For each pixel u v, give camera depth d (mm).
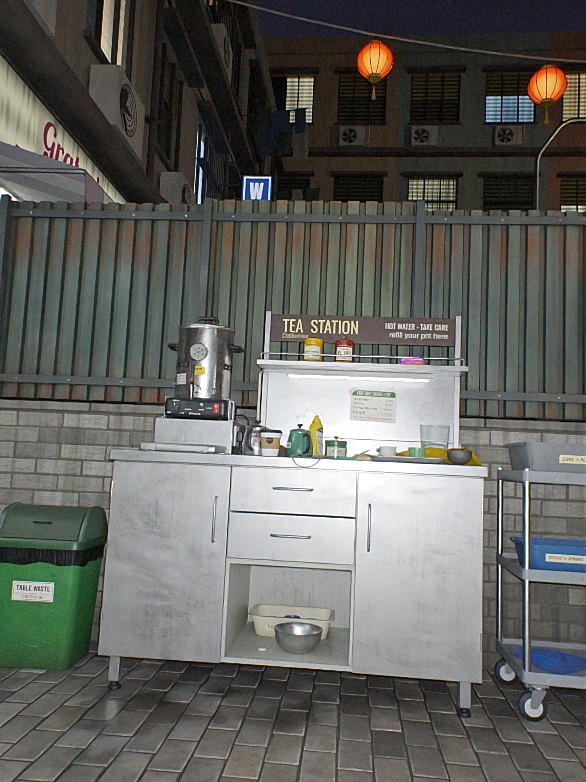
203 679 2634
